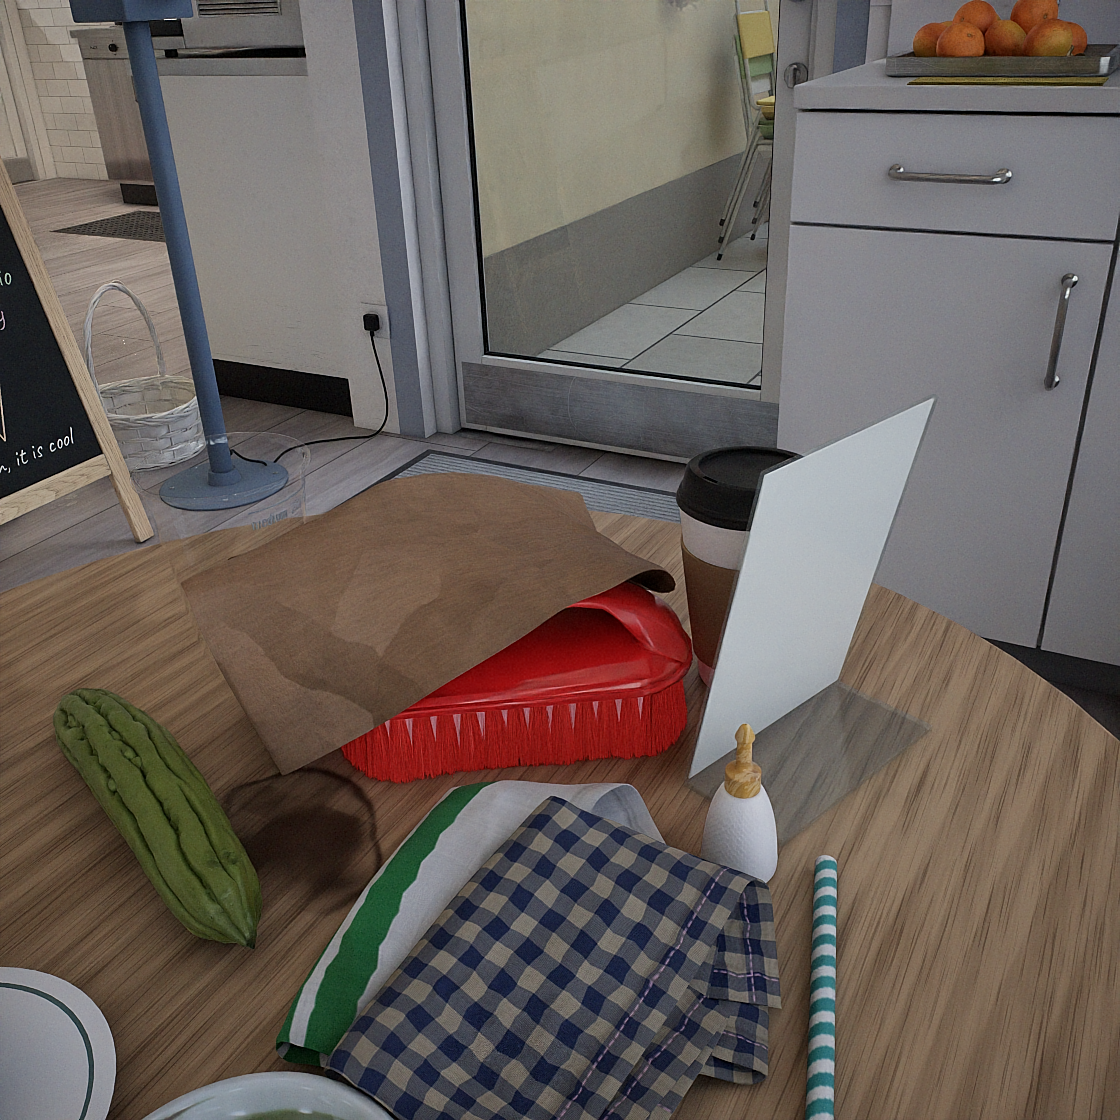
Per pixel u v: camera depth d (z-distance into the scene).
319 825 0.440
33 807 0.457
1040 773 0.453
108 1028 0.343
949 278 1.547
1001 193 1.470
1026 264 1.493
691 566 0.480
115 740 0.433
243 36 2.676
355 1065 0.310
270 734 0.449
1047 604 1.703
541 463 2.687
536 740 0.461
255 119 2.751
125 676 0.542
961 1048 0.339
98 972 0.378
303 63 2.616
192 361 2.479
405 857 0.391
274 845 0.430
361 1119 0.303
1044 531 1.637
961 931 0.381
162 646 0.566
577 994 0.337
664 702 0.470
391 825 0.439
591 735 0.465
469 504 0.512
